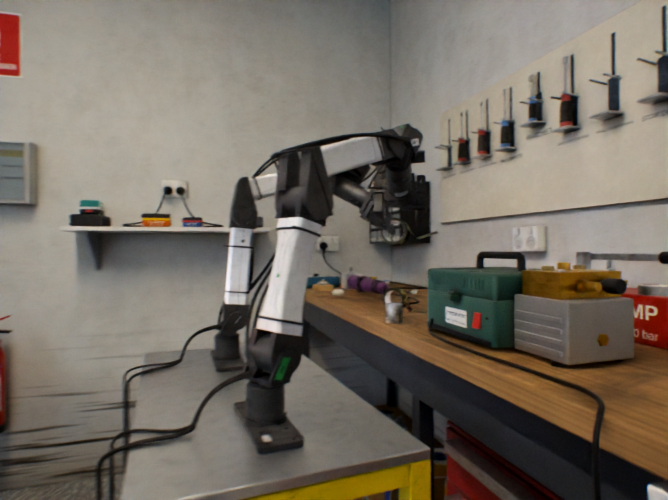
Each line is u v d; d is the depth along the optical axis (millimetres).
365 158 861
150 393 884
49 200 2078
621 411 527
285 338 710
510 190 1562
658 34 1053
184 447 642
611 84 1174
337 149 809
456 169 1892
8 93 2033
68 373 2097
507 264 1605
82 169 2119
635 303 893
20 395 2040
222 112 2308
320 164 750
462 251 1882
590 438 530
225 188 2310
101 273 2140
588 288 713
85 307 2119
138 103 2191
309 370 1042
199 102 2275
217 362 1083
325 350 2461
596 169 1221
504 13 1612
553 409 586
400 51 2456
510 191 1562
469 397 839
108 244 2149
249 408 698
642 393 590
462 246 1882
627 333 735
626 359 768
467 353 820
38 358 2061
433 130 2112
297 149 753
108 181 2151
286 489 556
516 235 1506
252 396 694
